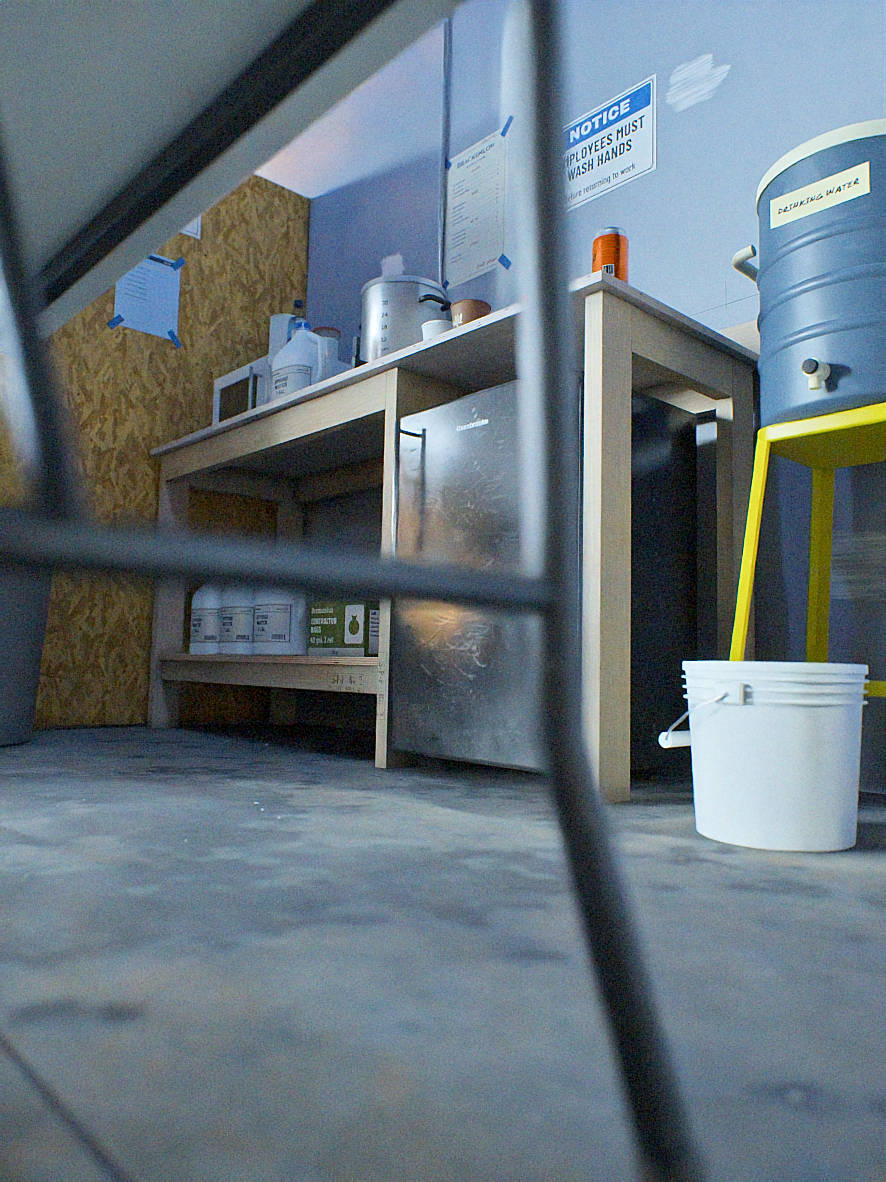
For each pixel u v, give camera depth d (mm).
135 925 727
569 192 381
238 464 2903
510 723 1560
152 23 625
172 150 761
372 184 3025
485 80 2620
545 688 367
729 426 1785
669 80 2113
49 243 964
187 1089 453
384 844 1072
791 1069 492
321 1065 483
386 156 2975
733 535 1761
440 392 1994
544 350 371
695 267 2017
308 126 742
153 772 1688
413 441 1829
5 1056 485
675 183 2077
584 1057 501
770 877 948
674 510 1751
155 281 2871
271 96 658
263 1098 445
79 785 1498
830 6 1819
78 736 2396
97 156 794
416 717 1754
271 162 3582
